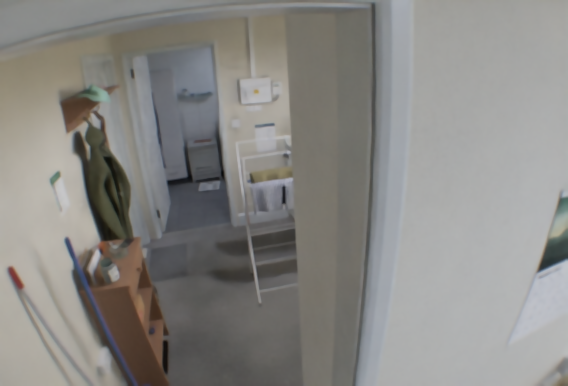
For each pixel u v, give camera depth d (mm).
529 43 398
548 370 958
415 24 353
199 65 4892
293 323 2587
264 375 2152
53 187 1526
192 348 2374
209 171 5257
